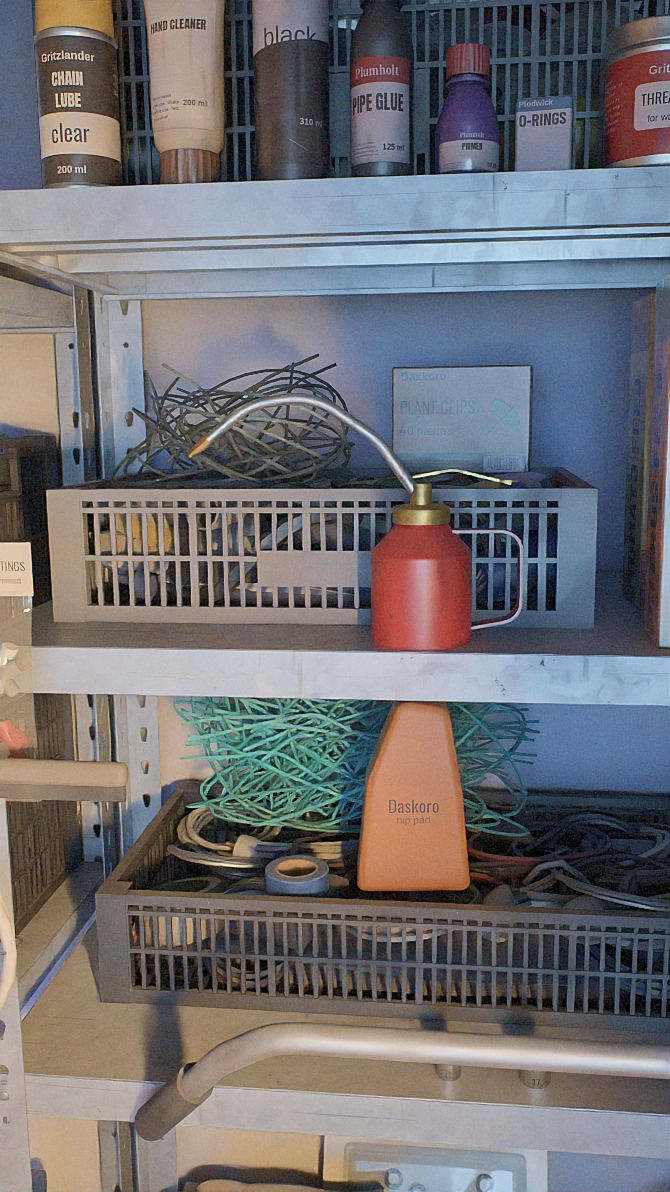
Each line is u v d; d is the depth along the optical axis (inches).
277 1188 44.08
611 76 25.83
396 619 28.27
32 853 41.39
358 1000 34.42
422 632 28.11
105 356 41.97
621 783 43.96
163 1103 28.65
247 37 28.70
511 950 33.51
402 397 38.65
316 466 33.56
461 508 30.57
